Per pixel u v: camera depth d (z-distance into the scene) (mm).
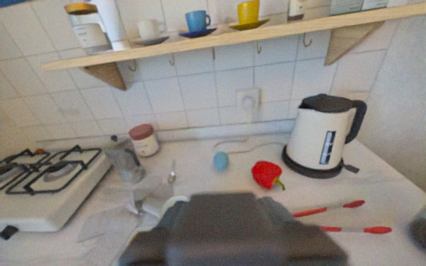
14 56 631
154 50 389
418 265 299
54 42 594
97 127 789
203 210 58
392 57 555
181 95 673
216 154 567
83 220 478
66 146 848
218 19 525
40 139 855
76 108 739
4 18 563
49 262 391
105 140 809
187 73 623
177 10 519
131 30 558
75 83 674
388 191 426
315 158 469
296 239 69
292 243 67
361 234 352
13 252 424
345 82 604
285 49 559
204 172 577
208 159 635
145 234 82
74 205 489
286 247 65
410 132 701
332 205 415
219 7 508
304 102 480
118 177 617
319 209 388
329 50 541
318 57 566
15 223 427
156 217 449
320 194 445
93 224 459
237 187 503
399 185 436
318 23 341
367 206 401
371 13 326
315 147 456
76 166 587
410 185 431
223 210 57
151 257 66
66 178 539
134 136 638
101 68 540
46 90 700
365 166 504
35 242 440
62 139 838
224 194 71
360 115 470
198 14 404
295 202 435
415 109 646
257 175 472
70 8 412
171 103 695
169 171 607
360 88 613
